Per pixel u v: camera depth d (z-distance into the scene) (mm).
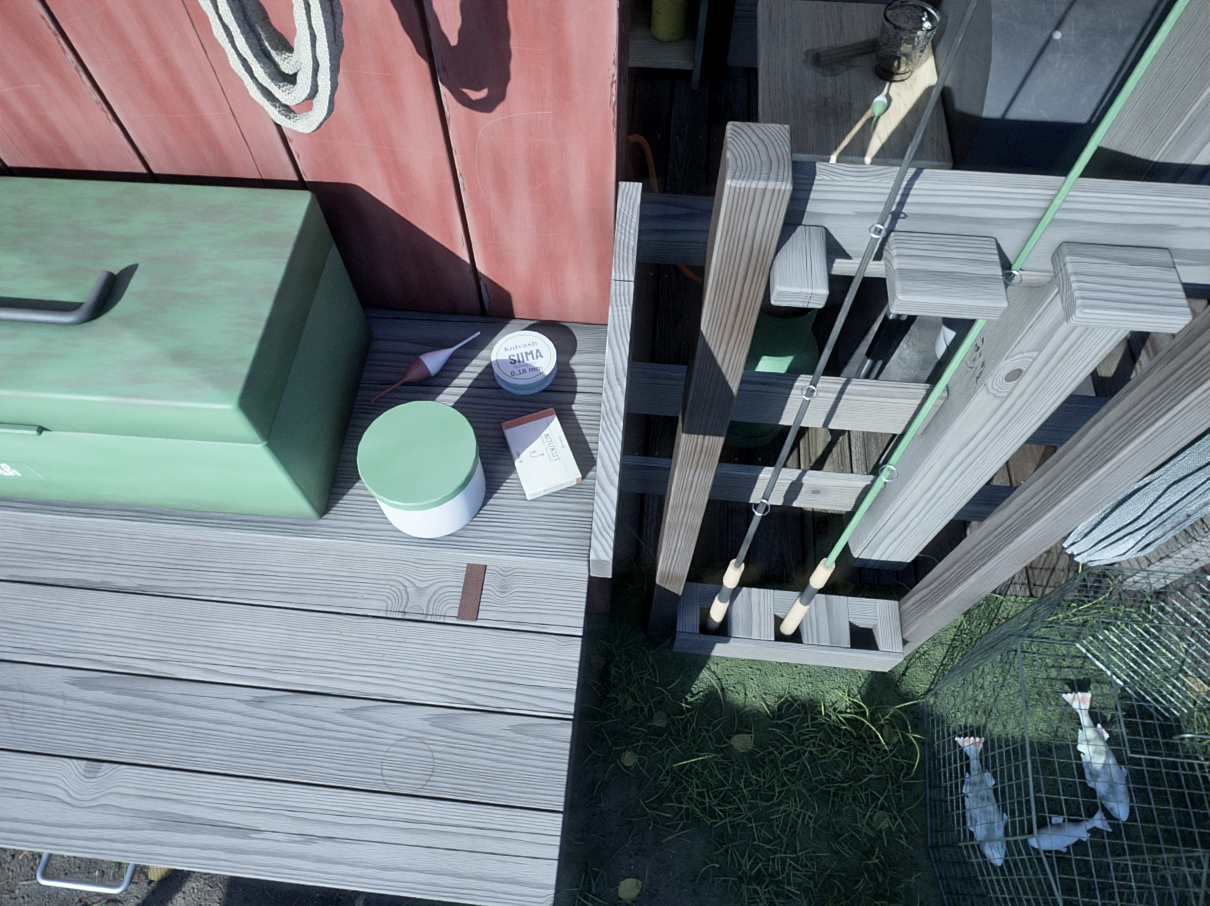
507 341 743
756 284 675
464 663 1169
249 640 1190
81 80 584
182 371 528
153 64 566
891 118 1237
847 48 1297
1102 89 1073
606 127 575
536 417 708
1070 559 1723
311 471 641
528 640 1185
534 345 740
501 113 573
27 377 528
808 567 1722
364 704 1142
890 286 648
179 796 1084
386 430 631
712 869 1438
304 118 440
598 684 1600
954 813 1477
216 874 1443
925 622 1397
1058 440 1263
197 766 1103
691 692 1598
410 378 728
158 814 1073
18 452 602
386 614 1208
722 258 652
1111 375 1960
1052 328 957
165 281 568
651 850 1456
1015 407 1110
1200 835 1453
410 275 742
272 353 559
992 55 1076
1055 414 1201
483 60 537
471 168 621
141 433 557
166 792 1086
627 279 620
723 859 1446
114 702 1147
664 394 1262
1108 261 643
